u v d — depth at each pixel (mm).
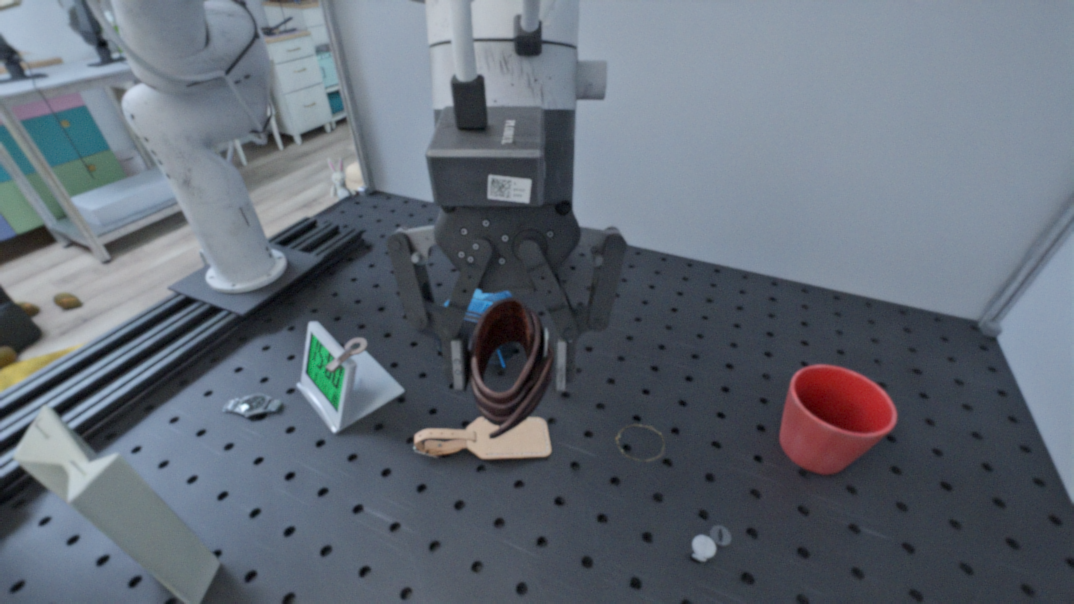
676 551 504
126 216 2587
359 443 608
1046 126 627
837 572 488
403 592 478
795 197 803
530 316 320
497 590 474
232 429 625
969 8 594
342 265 925
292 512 537
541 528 523
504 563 494
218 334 738
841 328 783
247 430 624
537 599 468
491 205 181
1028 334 695
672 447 604
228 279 797
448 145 170
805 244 841
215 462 586
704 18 710
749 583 491
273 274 820
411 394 672
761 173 802
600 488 560
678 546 508
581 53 809
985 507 542
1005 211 697
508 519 531
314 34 3724
